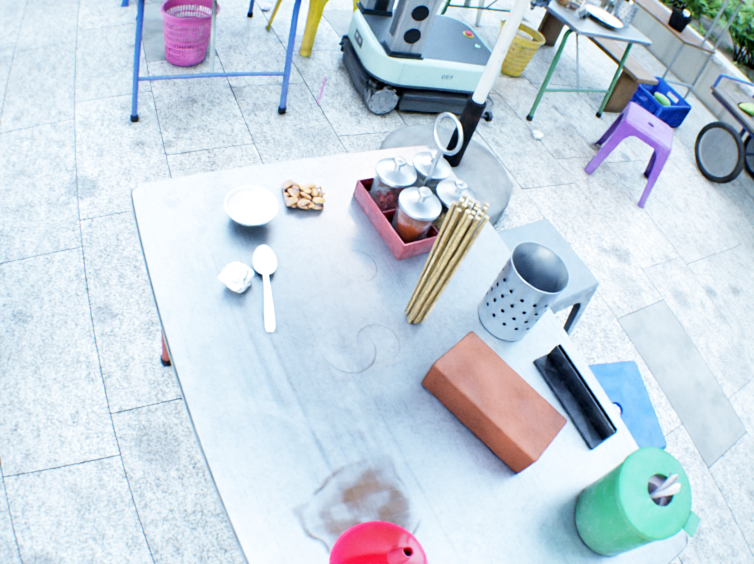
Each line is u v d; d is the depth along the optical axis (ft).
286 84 5.968
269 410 2.201
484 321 2.768
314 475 2.074
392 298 2.744
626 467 2.003
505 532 2.101
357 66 6.680
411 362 2.536
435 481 2.187
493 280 3.007
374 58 6.243
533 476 2.305
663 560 2.135
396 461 2.204
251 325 2.433
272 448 2.100
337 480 2.086
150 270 2.461
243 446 2.070
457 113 7.022
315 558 1.855
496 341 2.744
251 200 2.854
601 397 2.687
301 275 2.684
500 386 2.355
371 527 1.952
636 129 6.610
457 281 2.930
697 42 9.549
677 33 9.301
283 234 2.818
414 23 5.805
